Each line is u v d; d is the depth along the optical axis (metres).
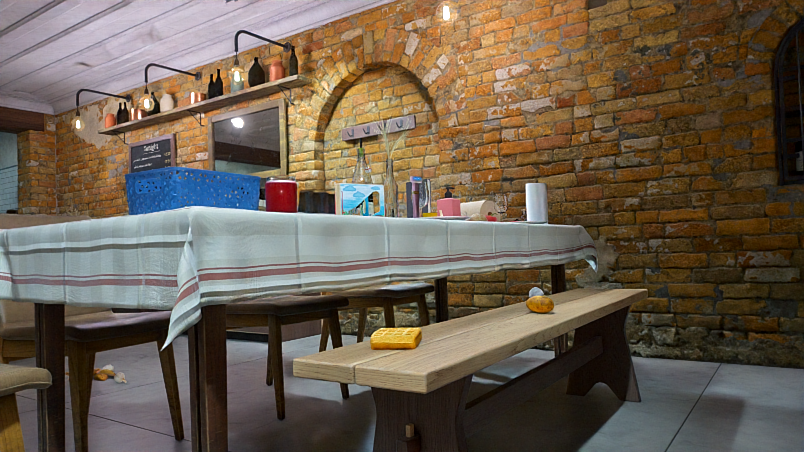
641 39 3.322
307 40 4.842
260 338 4.357
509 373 2.988
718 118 3.101
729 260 3.066
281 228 1.241
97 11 4.712
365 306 3.064
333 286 1.368
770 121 2.971
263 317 2.375
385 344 1.230
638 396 2.369
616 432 2.005
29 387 1.076
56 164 7.355
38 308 1.581
